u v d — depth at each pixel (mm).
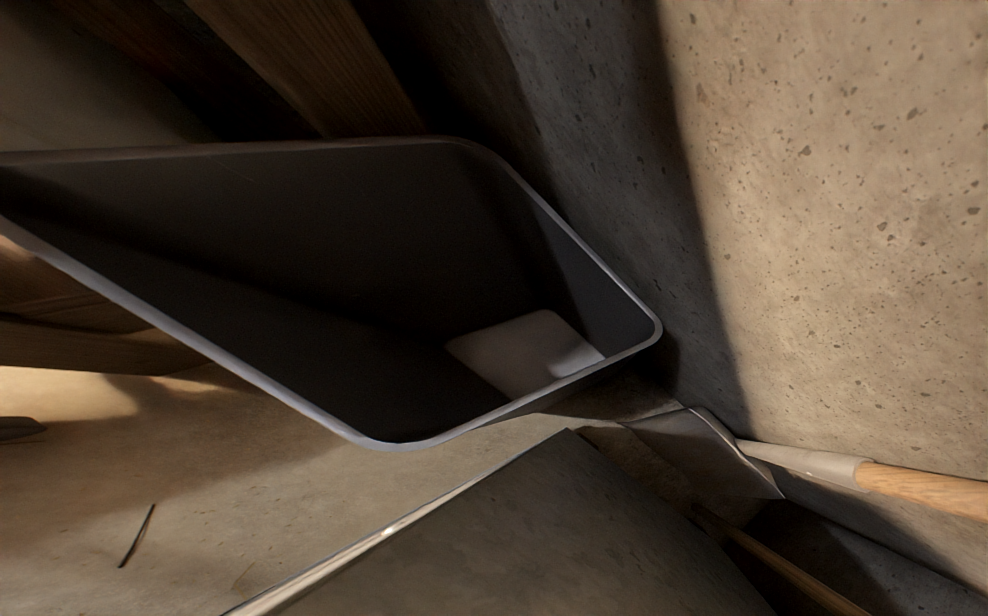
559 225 285
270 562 424
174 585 385
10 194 157
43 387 356
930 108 91
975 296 123
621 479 502
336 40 207
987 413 165
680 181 178
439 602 86
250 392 431
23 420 333
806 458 304
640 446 706
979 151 91
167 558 384
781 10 95
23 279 264
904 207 115
